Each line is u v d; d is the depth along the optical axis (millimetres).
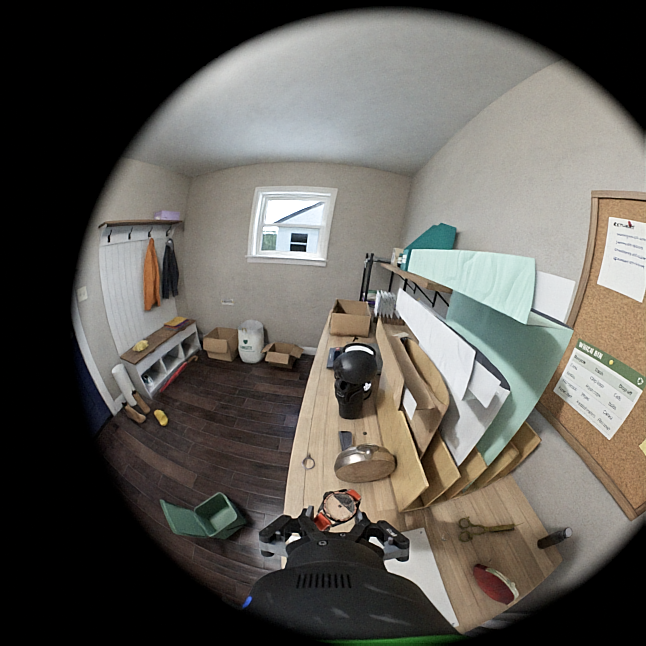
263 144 888
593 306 248
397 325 1407
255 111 442
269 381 1671
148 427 496
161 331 1065
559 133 194
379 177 1643
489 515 261
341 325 1033
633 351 146
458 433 271
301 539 76
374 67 283
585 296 268
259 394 1464
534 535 170
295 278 1925
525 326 226
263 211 1588
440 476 271
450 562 160
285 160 1292
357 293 2159
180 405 899
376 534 117
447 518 268
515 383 239
